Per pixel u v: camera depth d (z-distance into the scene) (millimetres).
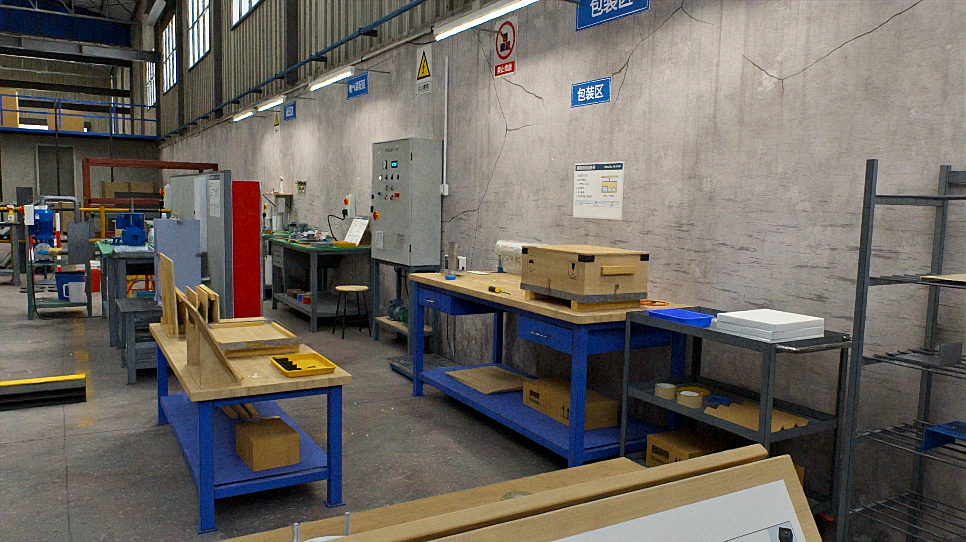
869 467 2735
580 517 478
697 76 3416
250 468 2950
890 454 2663
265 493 3097
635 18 3772
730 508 538
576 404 3180
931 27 2490
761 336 2607
